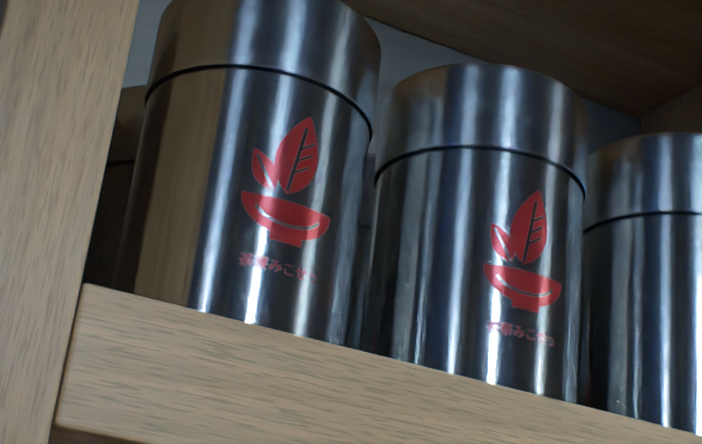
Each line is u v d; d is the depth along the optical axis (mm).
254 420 271
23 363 250
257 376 274
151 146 320
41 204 262
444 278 331
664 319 361
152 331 266
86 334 259
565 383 332
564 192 352
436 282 332
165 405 262
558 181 351
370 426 284
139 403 259
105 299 263
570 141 358
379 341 336
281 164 308
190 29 327
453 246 335
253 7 323
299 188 308
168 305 270
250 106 312
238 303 291
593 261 386
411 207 347
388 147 365
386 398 288
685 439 327
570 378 336
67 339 256
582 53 598
